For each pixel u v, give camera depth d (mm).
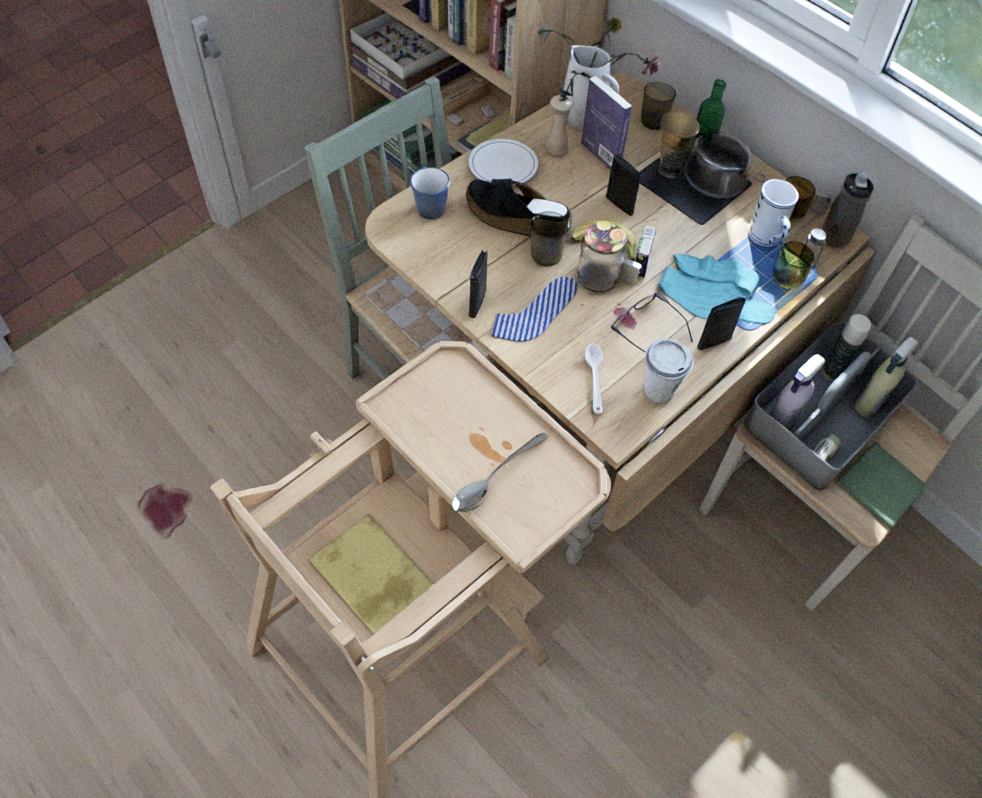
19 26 3662
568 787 2077
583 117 2164
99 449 2533
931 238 1889
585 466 1706
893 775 2090
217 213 2965
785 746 2134
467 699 2040
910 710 2181
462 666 2234
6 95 3396
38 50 3564
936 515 2434
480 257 1808
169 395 2639
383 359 2728
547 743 2134
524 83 2265
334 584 1748
